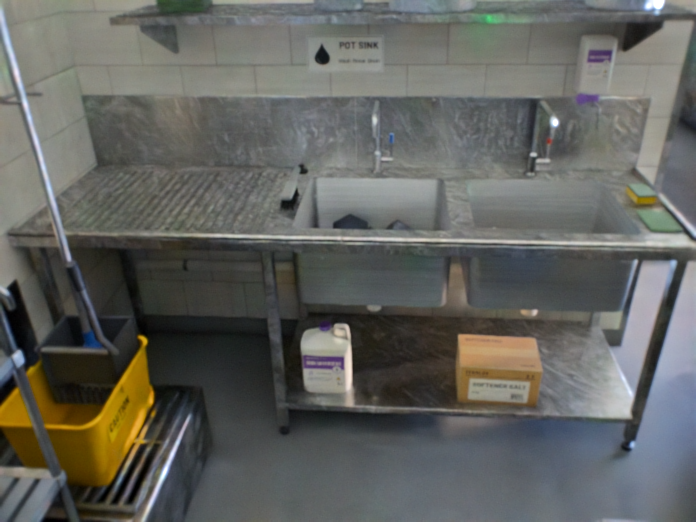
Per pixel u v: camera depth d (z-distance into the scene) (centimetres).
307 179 243.8
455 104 237.9
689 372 272.4
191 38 235.7
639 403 221.3
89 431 171.3
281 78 240.5
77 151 247.6
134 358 195.8
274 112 245.5
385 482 222.3
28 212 215.9
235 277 288.7
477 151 246.5
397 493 217.9
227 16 197.0
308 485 221.7
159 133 253.9
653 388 263.7
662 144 241.0
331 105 242.1
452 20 191.3
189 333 305.4
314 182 246.7
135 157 260.2
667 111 234.5
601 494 215.9
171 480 196.6
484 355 230.3
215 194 232.1
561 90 233.9
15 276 209.5
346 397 237.7
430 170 250.0
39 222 213.0
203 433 228.3
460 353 231.8
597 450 233.7
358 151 250.7
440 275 208.9
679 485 218.7
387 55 232.8
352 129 246.3
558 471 225.2
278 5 220.5
